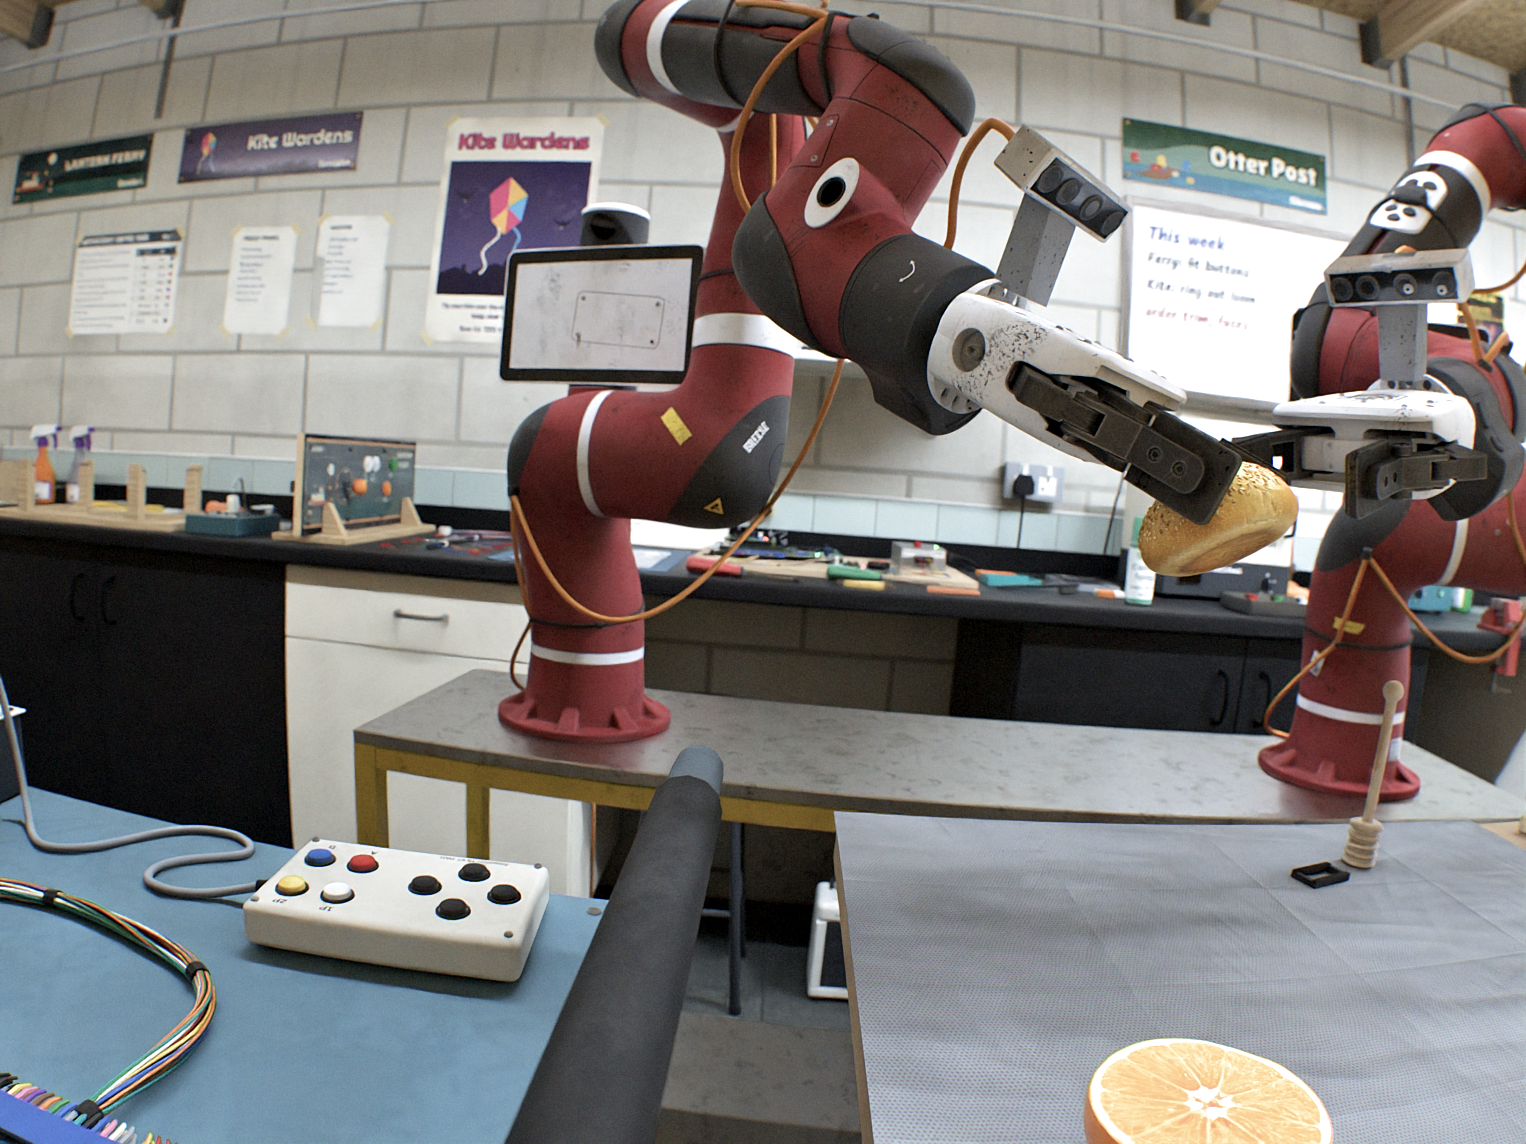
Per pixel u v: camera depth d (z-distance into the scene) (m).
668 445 0.844
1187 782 0.908
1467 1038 0.251
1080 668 1.520
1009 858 0.448
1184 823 0.805
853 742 1.024
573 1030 0.163
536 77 2.057
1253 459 0.372
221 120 2.119
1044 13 1.939
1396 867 0.418
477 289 2.111
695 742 0.986
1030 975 0.329
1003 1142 0.229
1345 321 0.578
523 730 0.965
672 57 0.660
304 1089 0.274
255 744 1.639
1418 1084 0.230
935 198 2.024
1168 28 1.938
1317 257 1.952
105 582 1.606
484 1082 0.297
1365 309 0.571
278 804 1.647
